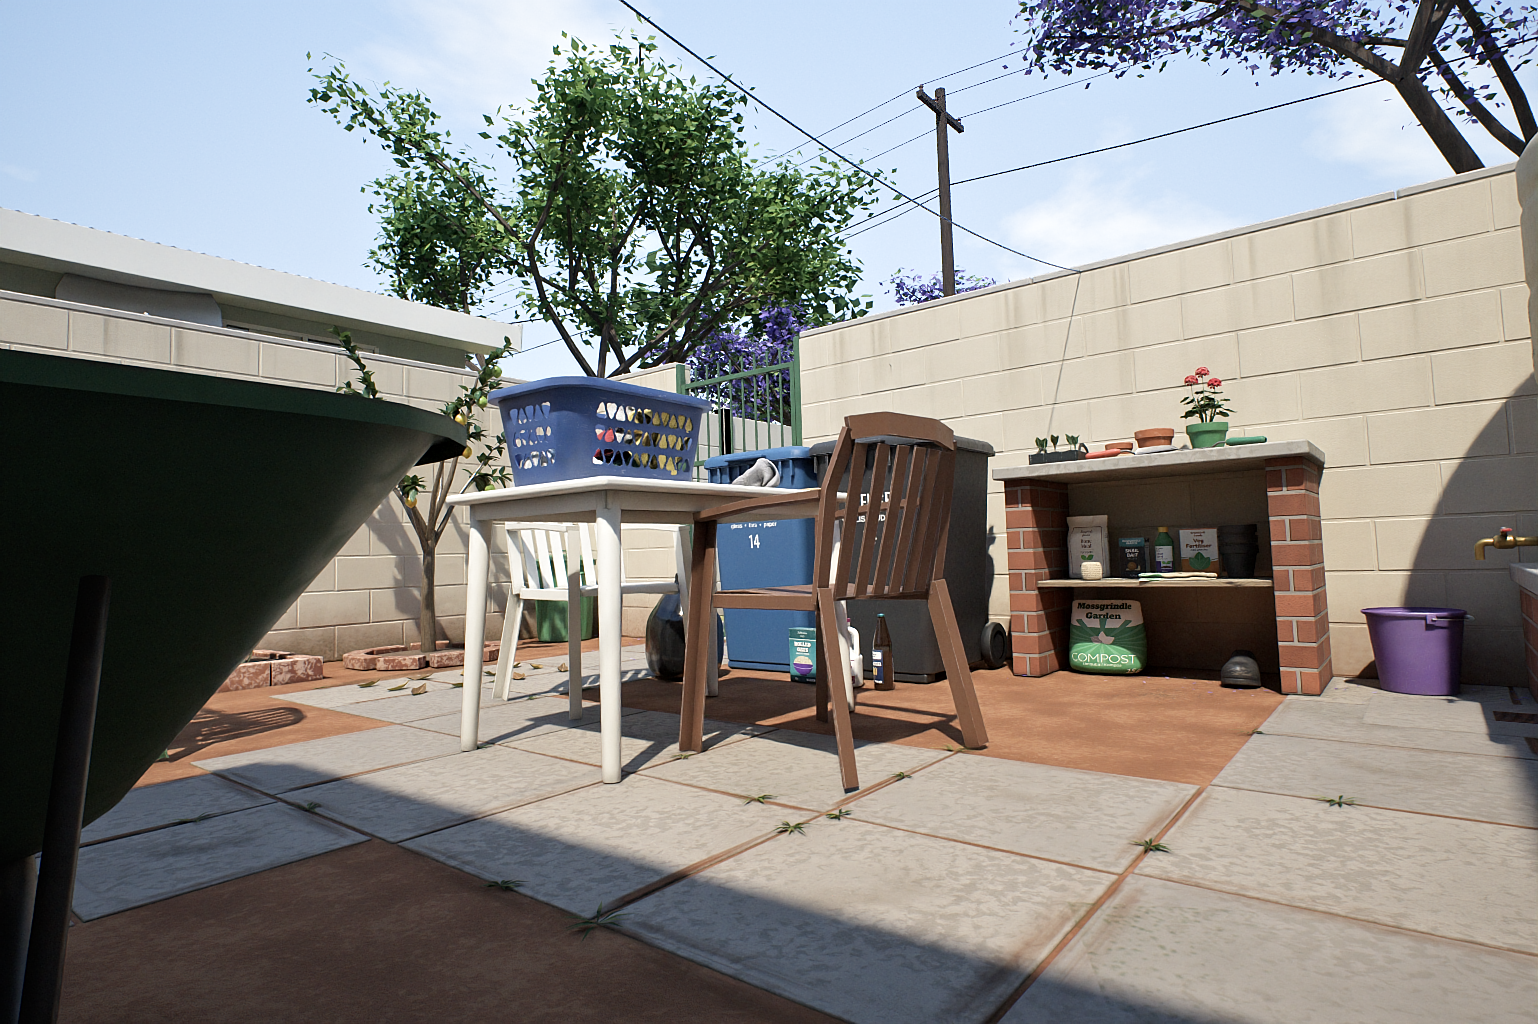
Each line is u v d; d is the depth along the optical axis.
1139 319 3.590
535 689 3.386
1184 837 1.462
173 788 2.002
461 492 4.726
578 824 1.635
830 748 2.210
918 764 2.017
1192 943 1.073
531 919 1.214
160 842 1.603
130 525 0.390
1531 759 1.898
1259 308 3.305
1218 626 3.359
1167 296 3.522
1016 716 2.568
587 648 4.942
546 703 3.044
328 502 0.458
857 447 1.913
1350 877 1.268
